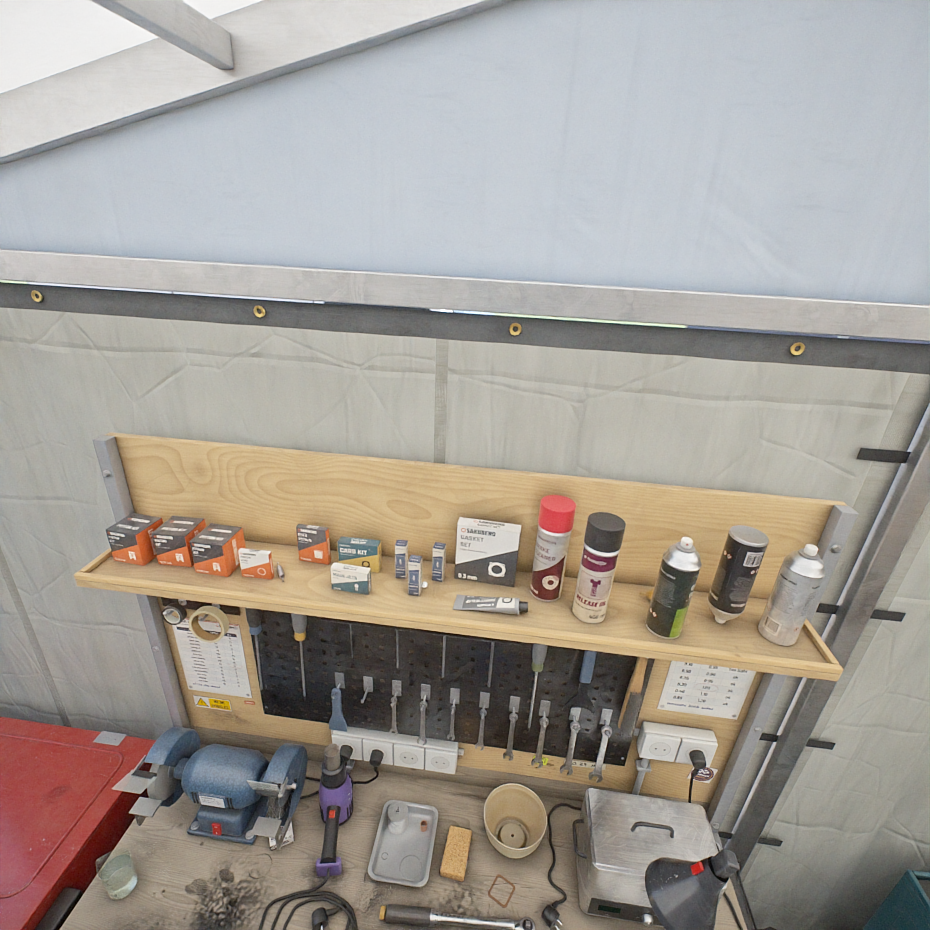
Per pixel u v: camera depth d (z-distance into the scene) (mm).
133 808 1235
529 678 1240
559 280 940
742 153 826
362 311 996
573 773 1391
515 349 998
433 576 1081
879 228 846
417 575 1015
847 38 753
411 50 823
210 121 901
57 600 1467
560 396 1028
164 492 1163
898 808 1436
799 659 928
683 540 899
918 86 765
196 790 1250
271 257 987
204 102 890
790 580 910
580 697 1198
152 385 1129
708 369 965
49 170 970
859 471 1011
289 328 1035
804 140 809
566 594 1065
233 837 1303
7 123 916
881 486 1015
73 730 1550
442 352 1016
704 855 1139
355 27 795
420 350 1024
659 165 847
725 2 752
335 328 1018
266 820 1224
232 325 1043
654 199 868
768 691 1151
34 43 767
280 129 893
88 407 1174
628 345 965
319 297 983
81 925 1138
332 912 1171
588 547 935
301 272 967
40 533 1363
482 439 1093
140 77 860
